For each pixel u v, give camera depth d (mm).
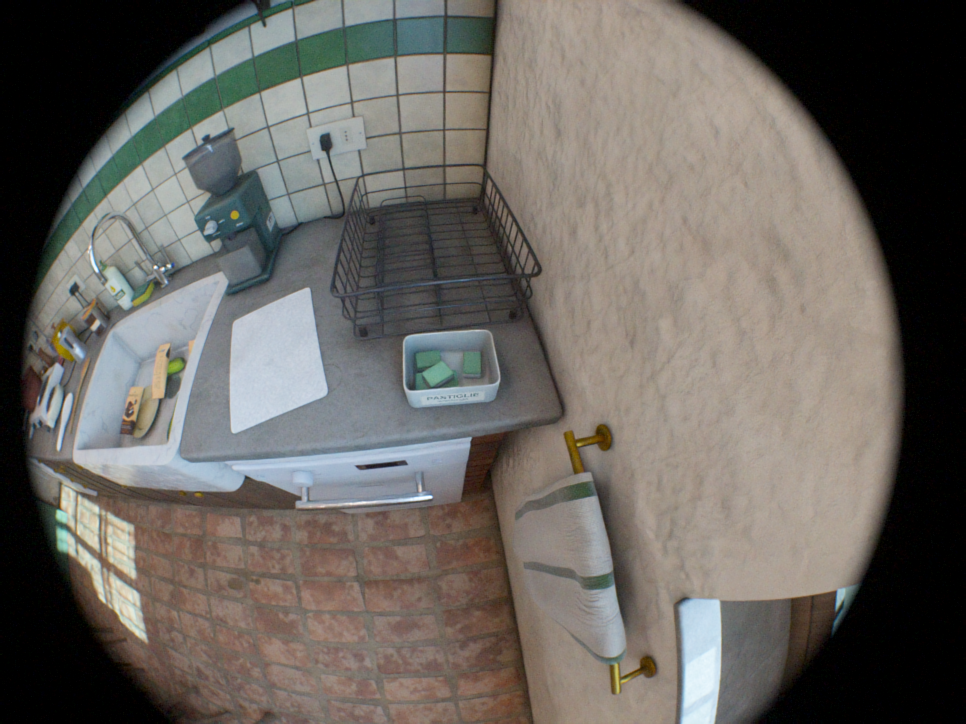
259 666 756
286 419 409
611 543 317
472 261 544
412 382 440
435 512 1192
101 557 723
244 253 543
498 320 502
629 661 235
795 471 91
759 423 122
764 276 103
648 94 126
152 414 587
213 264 606
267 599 941
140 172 288
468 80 412
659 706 148
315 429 404
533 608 709
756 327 118
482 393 400
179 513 1057
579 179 277
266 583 978
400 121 488
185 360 697
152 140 241
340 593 1003
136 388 602
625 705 210
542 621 623
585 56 160
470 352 445
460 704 778
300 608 948
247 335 479
